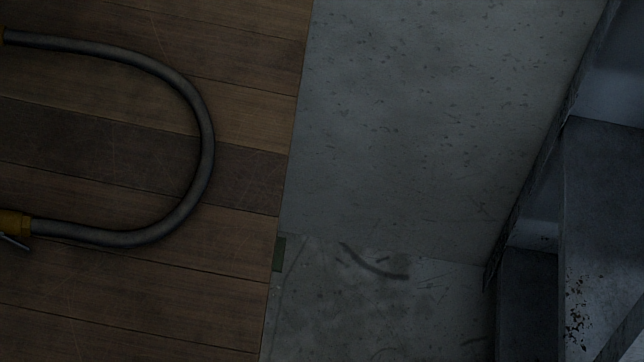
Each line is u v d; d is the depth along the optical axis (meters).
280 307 1.823
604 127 1.586
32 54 0.942
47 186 0.876
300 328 1.812
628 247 1.481
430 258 1.955
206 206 0.909
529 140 1.656
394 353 1.833
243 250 0.896
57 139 0.903
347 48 1.505
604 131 1.582
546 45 1.487
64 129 0.910
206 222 0.901
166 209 0.897
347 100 1.596
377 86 1.568
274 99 0.987
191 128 0.947
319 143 1.682
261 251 0.900
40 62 0.940
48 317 0.815
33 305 0.817
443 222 1.846
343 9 1.444
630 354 1.117
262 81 0.995
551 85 1.553
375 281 1.900
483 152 1.684
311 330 1.815
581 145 1.557
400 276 1.918
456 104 1.594
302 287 1.855
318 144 1.684
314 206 1.823
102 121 0.925
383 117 1.624
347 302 1.863
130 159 0.913
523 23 1.454
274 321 1.806
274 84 0.996
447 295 1.922
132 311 0.839
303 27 1.041
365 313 1.860
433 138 1.661
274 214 0.923
